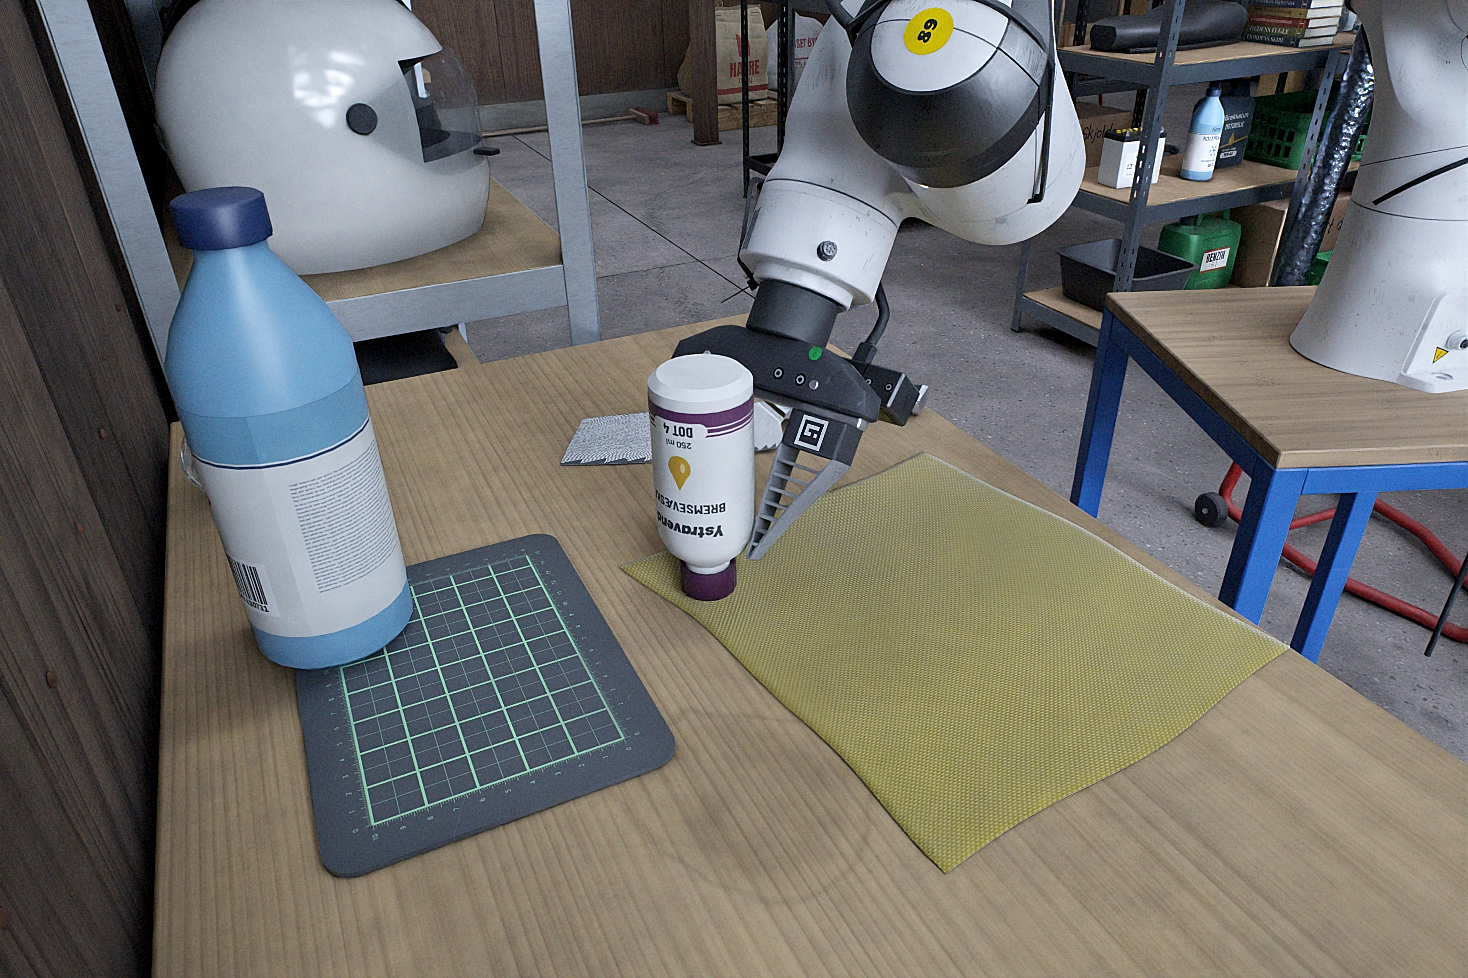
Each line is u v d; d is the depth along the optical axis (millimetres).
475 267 1028
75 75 785
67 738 425
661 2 6788
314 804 486
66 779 411
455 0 6241
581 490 749
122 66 1374
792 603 622
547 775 499
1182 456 2620
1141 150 2733
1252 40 2967
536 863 457
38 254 606
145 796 523
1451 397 862
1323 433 810
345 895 445
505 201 1257
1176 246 3221
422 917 434
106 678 516
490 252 1071
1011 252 4153
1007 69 451
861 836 467
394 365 1089
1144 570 643
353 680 564
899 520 702
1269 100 3333
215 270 471
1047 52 455
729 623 605
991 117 459
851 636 593
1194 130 2975
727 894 441
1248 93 3099
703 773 503
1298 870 446
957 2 455
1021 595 624
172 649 596
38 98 728
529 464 786
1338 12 2840
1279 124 3126
